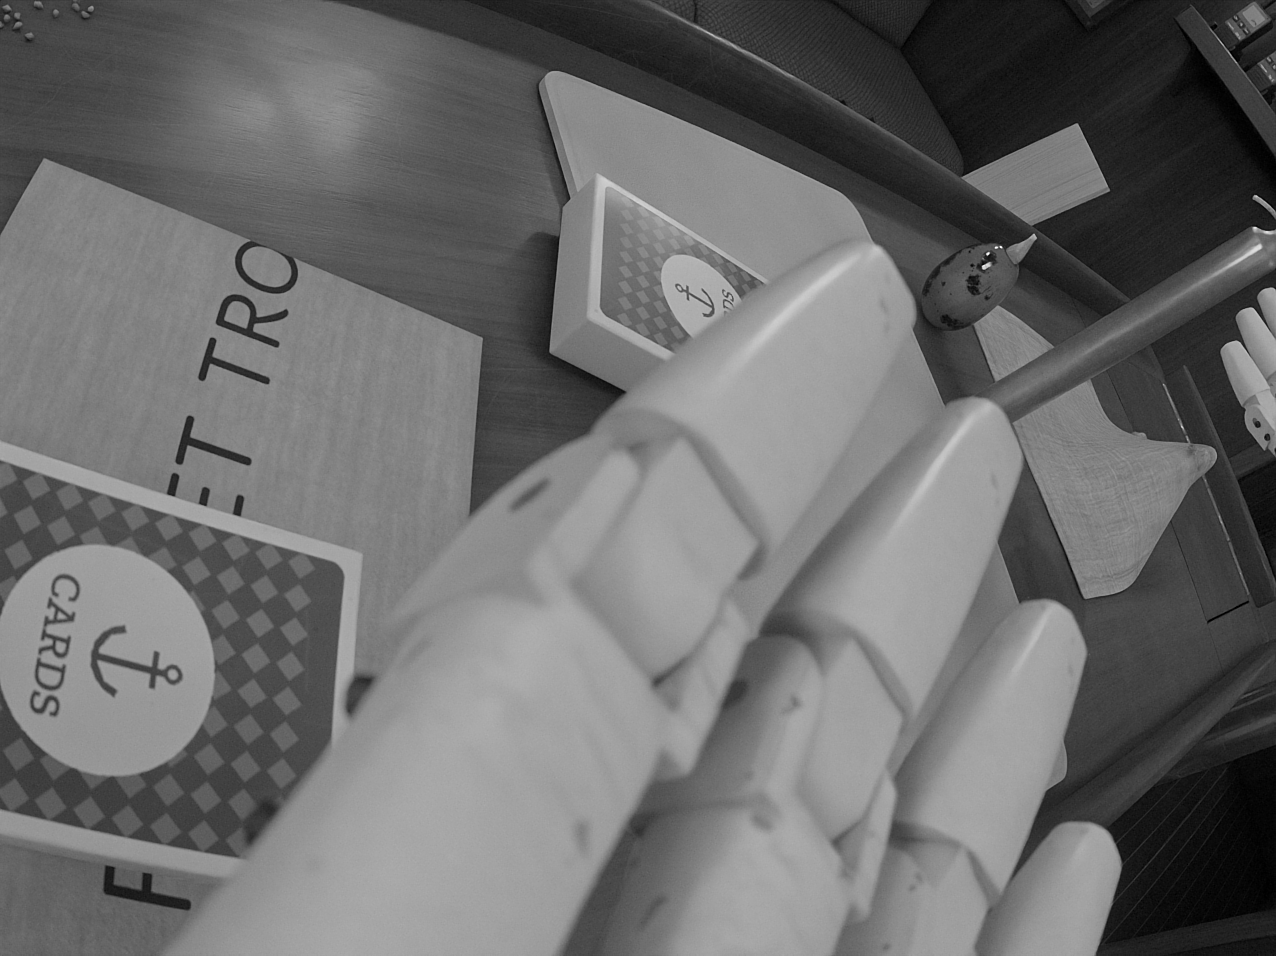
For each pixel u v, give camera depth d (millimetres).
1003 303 568
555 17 340
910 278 471
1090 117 1737
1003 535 408
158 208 189
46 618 123
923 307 454
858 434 346
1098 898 74
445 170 267
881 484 74
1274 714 840
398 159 256
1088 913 72
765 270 356
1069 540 462
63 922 118
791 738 54
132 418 166
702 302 279
